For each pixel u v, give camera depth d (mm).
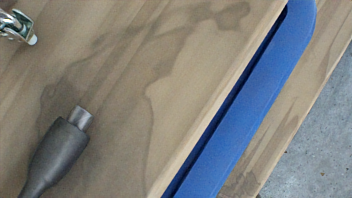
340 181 1124
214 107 306
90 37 320
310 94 756
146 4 319
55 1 330
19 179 305
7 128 314
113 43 316
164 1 317
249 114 557
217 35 307
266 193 1145
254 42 307
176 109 300
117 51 314
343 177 1125
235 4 310
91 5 325
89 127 306
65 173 291
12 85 321
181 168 563
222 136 556
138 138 299
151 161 295
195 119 297
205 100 298
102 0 325
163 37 312
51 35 325
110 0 324
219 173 547
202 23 310
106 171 298
